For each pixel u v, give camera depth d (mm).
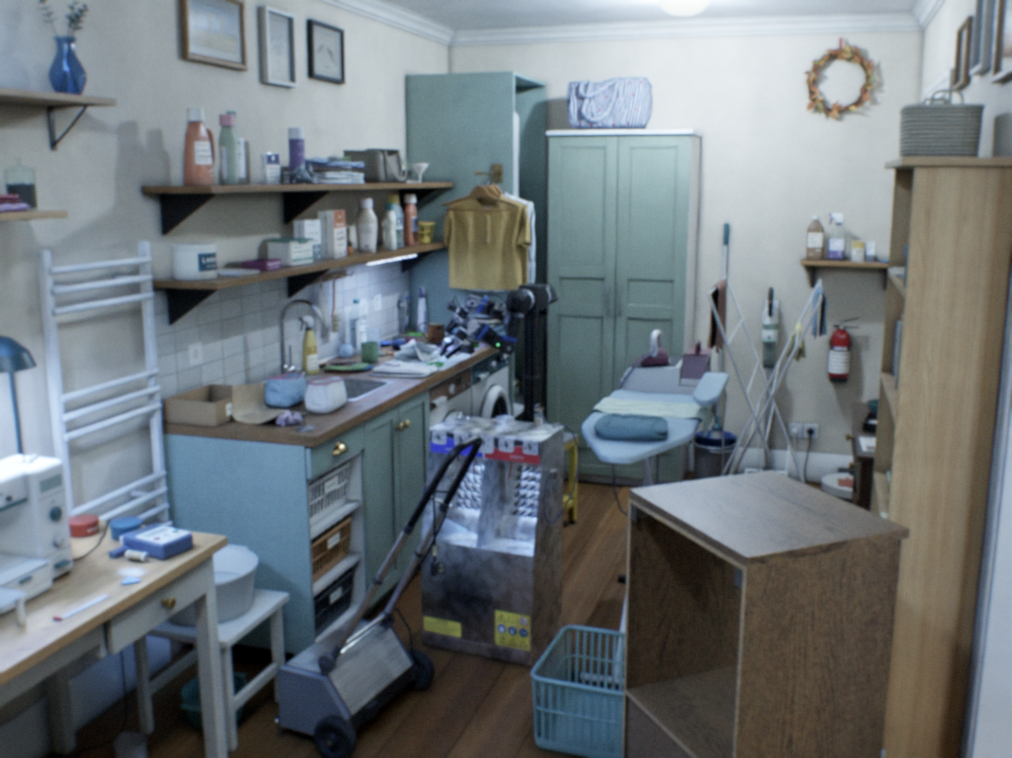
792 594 2133
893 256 3233
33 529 2385
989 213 2487
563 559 4632
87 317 3137
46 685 3045
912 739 2796
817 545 2135
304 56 4348
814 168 5512
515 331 4670
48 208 2945
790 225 5608
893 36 5267
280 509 3394
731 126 5602
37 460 2436
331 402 3605
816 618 2173
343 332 4860
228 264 3884
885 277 5489
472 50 5959
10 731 2887
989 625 2596
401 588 3260
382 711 3299
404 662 3349
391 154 4840
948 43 4166
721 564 2669
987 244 2502
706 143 5660
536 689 3051
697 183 5646
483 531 3665
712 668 2724
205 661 2789
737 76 5541
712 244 5756
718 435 5782
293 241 3912
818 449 5795
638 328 5518
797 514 2333
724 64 5550
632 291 5490
